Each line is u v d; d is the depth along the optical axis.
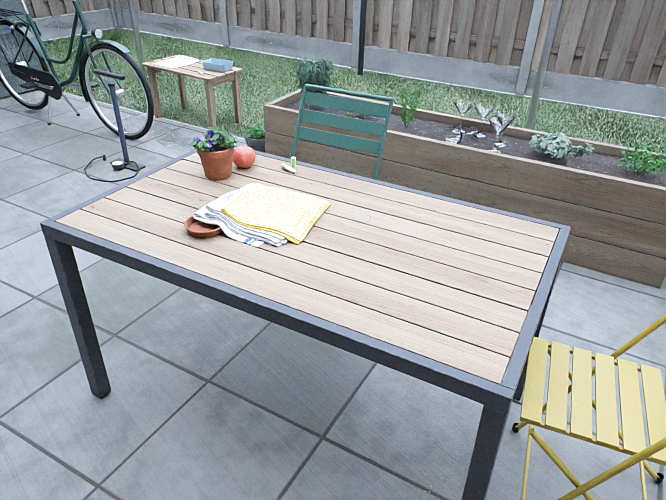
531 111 3.686
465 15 5.322
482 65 5.461
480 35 5.336
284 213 1.652
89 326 1.853
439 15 5.442
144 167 3.729
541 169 2.695
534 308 1.340
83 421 1.921
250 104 4.939
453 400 2.038
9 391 2.031
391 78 5.784
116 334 2.306
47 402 1.990
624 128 4.630
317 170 2.004
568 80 5.139
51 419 1.926
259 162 2.053
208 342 2.274
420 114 3.358
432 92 5.393
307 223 1.640
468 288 1.403
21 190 3.402
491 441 1.170
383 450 1.844
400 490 1.723
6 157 3.817
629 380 1.518
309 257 1.509
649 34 4.672
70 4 6.995
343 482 1.741
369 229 1.647
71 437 1.864
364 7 5.537
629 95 4.951
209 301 2.506
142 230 1.617
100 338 2.282
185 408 1.976
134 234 1.589
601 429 1.373
